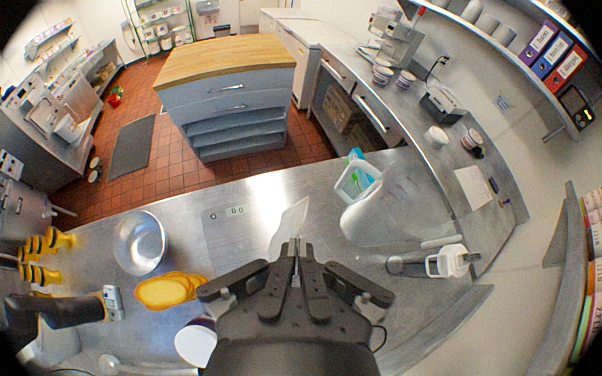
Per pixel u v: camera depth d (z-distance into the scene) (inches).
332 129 60.39
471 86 27.19
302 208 8.32
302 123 71.24
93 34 38.88
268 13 61.79
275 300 3.28
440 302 16.39
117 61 76.04
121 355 8.65
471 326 10.71
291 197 19.91
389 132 32.33
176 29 74.58
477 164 28.02
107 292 11.24
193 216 17.67
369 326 2.83
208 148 55.47
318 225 19.01
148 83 77.00
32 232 15.58
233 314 3.07
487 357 5.30
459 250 9.94
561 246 6.23
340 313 3.25
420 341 12.80
